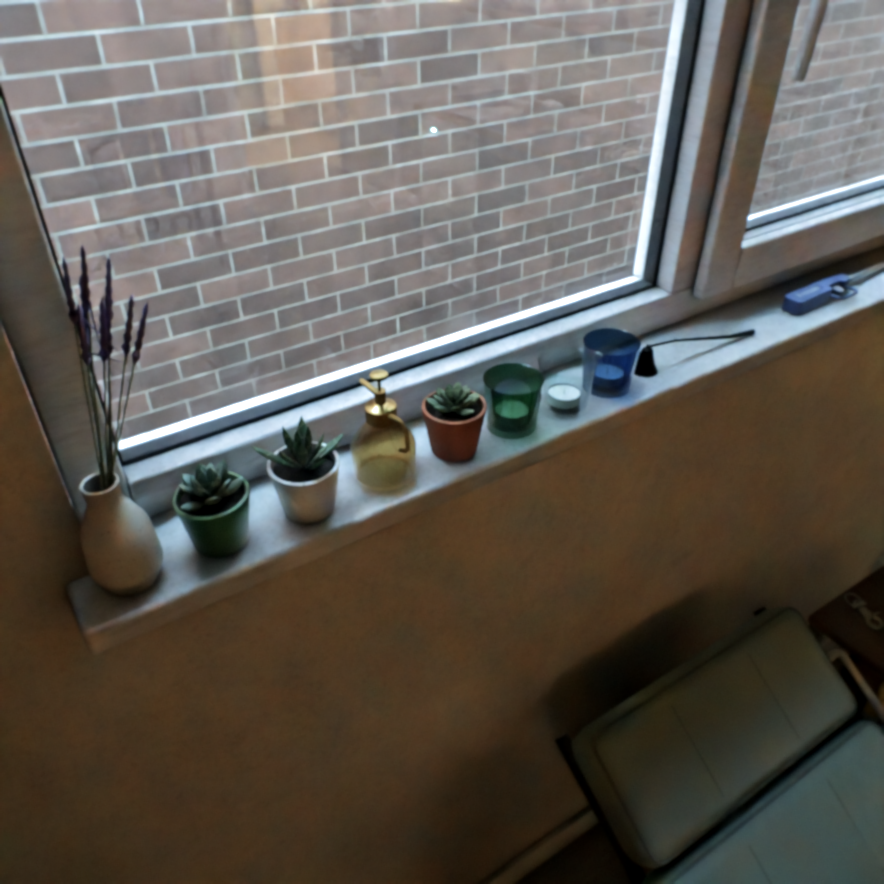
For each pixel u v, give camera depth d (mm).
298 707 961
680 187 957
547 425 873
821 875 1199
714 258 1004
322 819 1128
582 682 1385
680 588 1413
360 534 759
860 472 1619
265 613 843
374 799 1183
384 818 1232
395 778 1186
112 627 648
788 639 1361
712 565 1441
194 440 768
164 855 963
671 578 1370
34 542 646
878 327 1319
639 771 1184
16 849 815
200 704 859
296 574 839
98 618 651
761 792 1264
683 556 1352
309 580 855
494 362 907
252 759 963
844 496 1639
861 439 1531
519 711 1305
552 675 1305
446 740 1215
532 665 1247
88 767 813
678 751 1215
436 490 789
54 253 610
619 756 1184
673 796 1183
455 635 1076
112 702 785
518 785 1460
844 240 1159
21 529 633
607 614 1303
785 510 1500
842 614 1619
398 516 776
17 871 833
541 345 937
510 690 1249
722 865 1161
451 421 791
